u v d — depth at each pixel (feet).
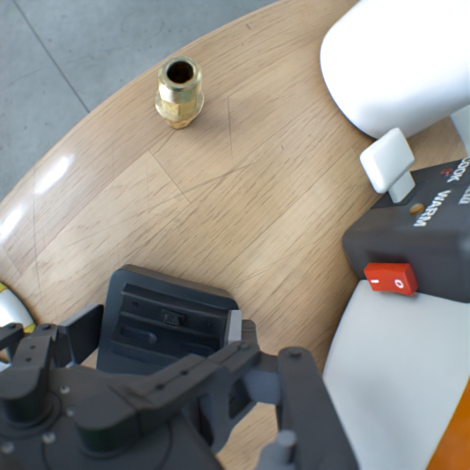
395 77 0.382
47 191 0.449
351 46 0.426
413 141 0.646
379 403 0.300
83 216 0.467
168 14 3.364
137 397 0.170
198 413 0.236
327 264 0.575
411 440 0.222
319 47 0.580
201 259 0.516
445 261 0.253
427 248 0.278
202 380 0.208
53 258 0.452
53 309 0.450
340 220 0.583
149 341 0.404
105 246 0.477
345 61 0.456
